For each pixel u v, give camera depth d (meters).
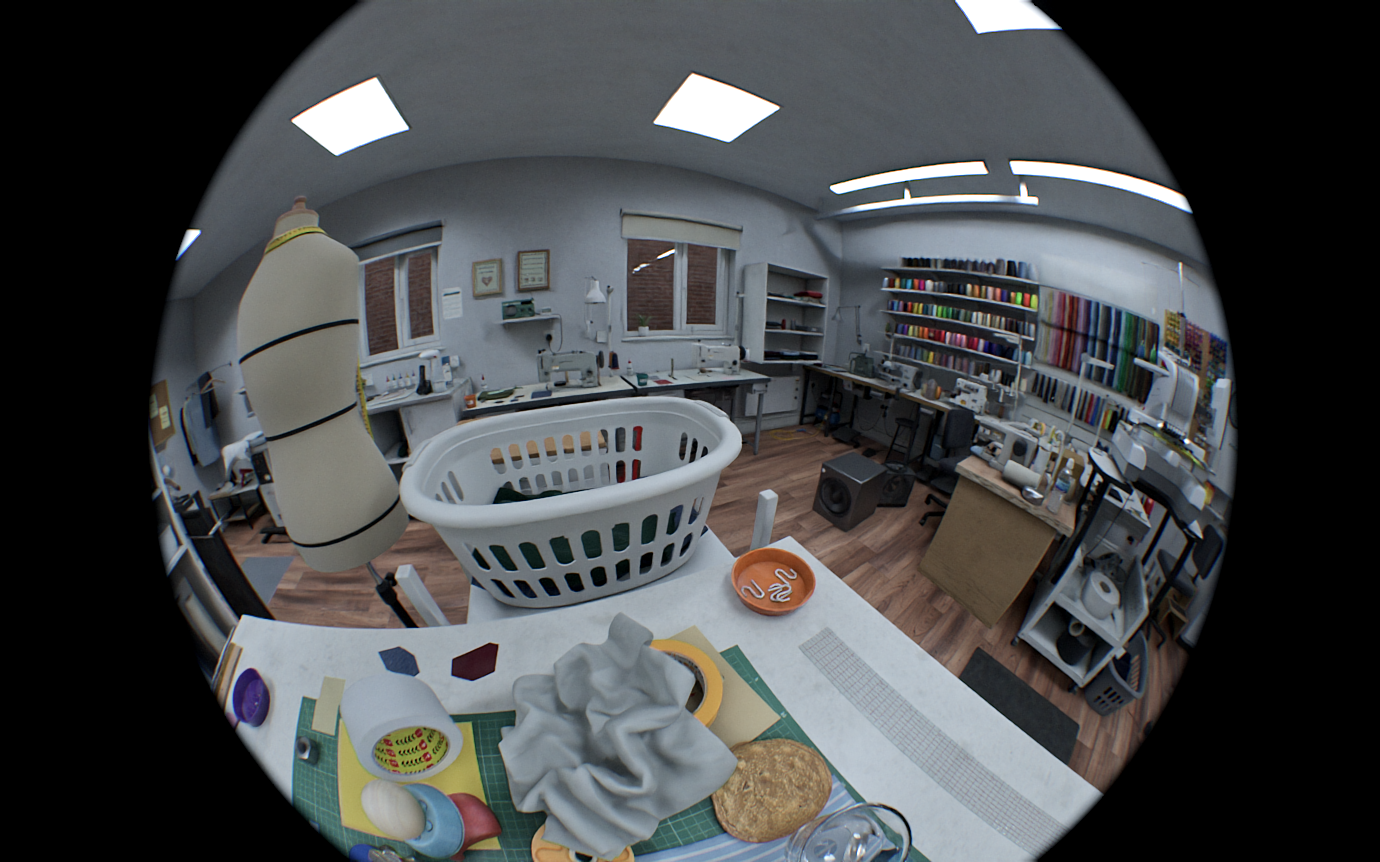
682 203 2.264
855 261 3.071
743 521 1.968
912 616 1.128
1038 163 0.504
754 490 2.330
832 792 0.123
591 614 0.330
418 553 1.360
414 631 0.235
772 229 2.718
